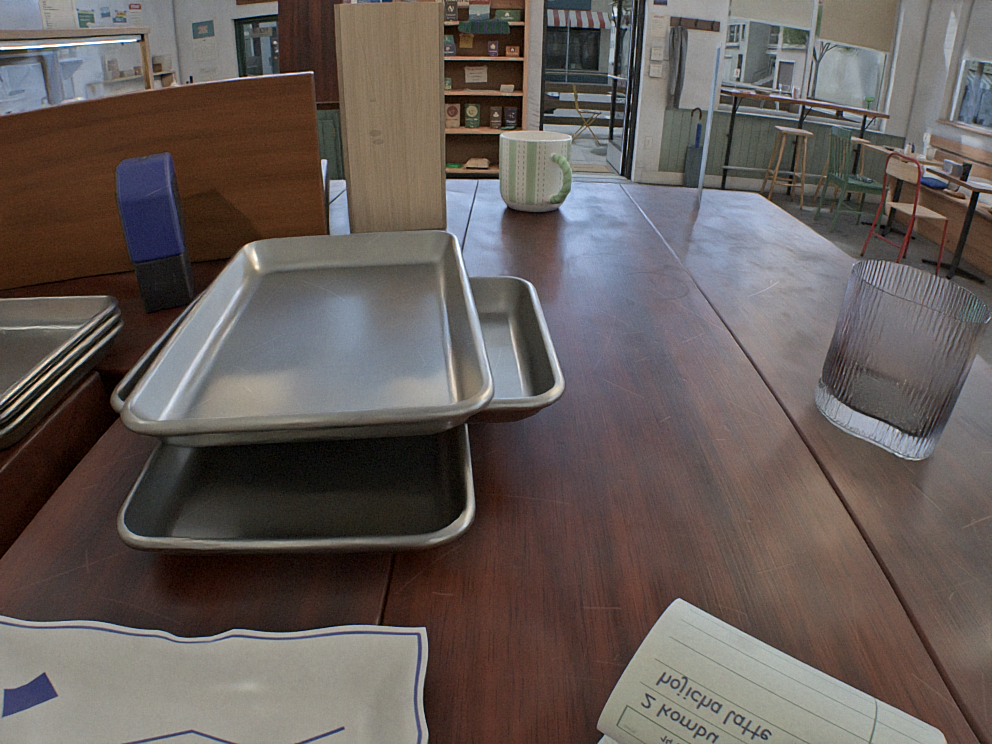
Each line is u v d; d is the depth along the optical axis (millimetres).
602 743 159
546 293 478
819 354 394
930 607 200
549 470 284
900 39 4809
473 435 309
